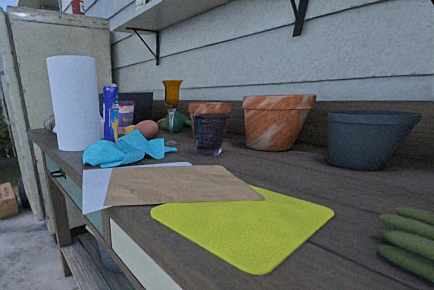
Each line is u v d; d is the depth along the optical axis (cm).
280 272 18.3
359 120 37.5
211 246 21.2
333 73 57.0
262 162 46.8
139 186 35.9
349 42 53.9
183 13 85.3
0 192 216.5
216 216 26.3
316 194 31.7
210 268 19.0
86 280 103.4
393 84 49.7
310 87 62.6
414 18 44.9
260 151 55.4
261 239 21.9
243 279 17.7
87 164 49.3
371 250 20.4
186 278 20.2
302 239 21.7
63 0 210.3
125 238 42.4
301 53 62.2
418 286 16.6
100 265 112.5
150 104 95.7
